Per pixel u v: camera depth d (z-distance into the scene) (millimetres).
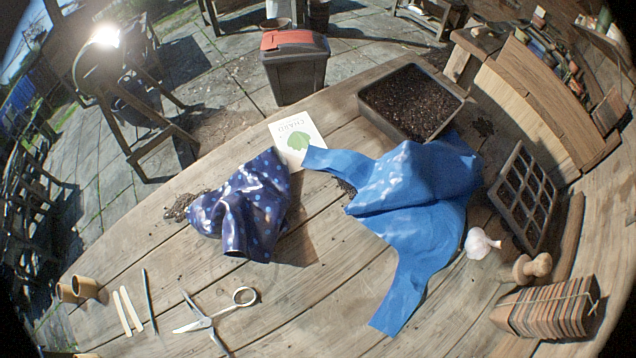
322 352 249
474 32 488
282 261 318
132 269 289
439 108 412
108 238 312
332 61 1803
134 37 1254
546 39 808
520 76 394
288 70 1251
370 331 264
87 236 1012
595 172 241
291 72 1269
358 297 291
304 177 384
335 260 319
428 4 2247
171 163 1322
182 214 345
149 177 1270
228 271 307
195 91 1658
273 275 307
